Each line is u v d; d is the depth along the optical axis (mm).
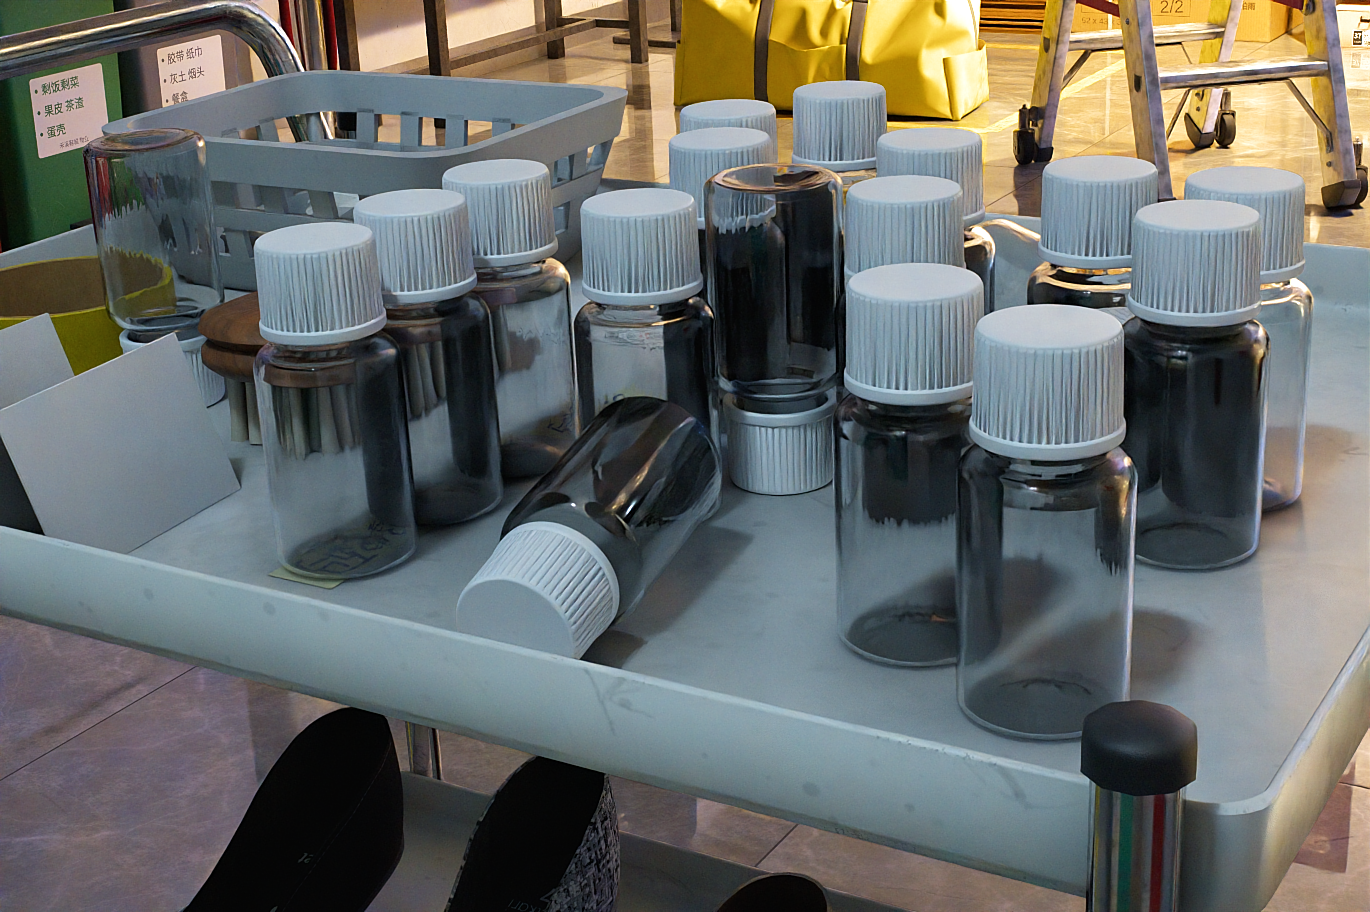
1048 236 563
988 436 431
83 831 2077
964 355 460
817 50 5127
